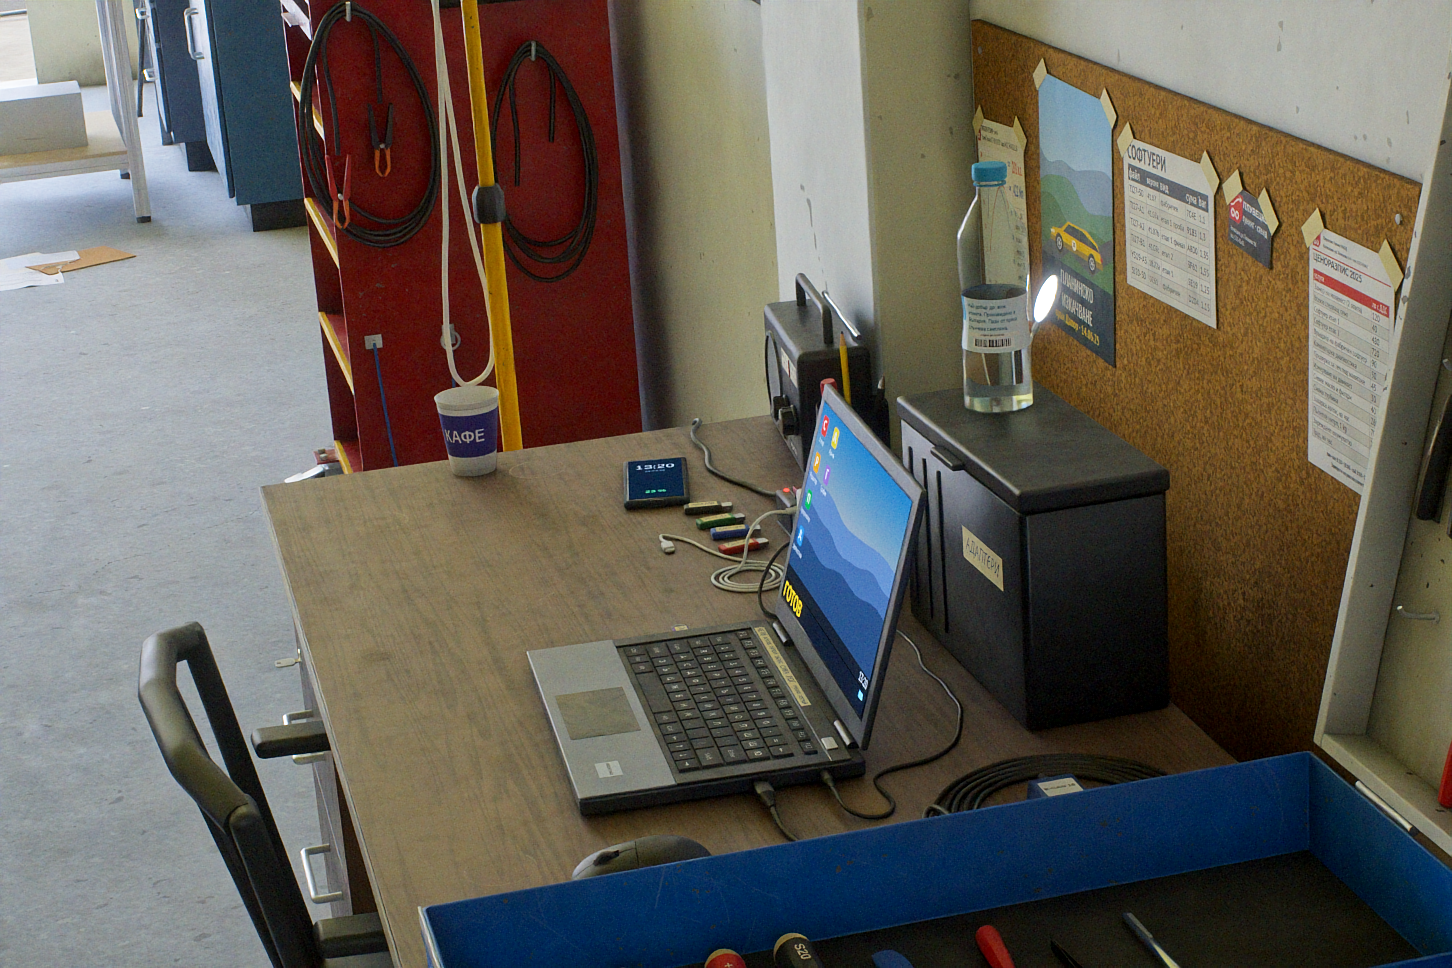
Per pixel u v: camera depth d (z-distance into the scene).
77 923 3.754
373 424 4.793
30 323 7.184
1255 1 2.286
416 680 2.528
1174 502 2.593
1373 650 1.941
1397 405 1.887
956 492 2.407
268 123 7.995
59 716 4.495
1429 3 1.993
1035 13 2.812
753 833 2.161
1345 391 2.191
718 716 2.340
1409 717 1.903
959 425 2.432
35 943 3.704
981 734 2.316
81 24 11.046
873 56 3.004
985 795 2.189
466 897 2.087
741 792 2.228
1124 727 2.309
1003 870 1.926
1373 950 1.833
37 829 4.066
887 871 1.903
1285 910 1.897
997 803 2.182
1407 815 1.830
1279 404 2.324
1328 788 1.937
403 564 2.846
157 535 5.381
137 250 7.968
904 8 2.997
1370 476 1.903
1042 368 2.910
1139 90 2.531
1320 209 2.192
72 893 3.846
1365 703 1.952
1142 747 2.266
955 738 2.303
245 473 5.742
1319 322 2.220
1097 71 2.629
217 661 4.688
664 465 3.080
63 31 11.037
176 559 5.230
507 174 4.722
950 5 3.009
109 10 8.134
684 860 2.052
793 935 1.849
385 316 4.741
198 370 6.590
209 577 5.115
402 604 2.728
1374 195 2.096
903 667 2.474
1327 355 2.214
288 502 3.079
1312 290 2.225
